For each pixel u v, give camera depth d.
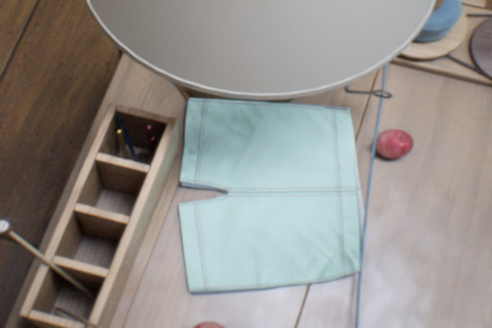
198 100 1.170
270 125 1.172
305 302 1.101
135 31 0.859
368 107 1.196
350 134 1.174
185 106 1.194
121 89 1.202
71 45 1.998
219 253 1.115
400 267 1.118
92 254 1.108
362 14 0.806
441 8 1.145
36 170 1.891
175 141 1.083
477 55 1.195
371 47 0.854
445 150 1.175
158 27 0.834
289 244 1.120
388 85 1.208
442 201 1.150
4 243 1.833
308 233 1.125
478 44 1.201
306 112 1.181
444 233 1.134
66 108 1.943
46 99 1.950
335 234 1.122
